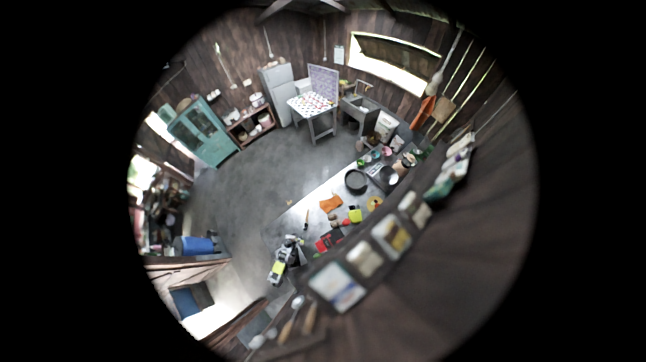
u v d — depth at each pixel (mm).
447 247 226
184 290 660
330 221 1065
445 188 346
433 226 370
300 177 2125
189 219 1660
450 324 63
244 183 2066
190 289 780
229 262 1445
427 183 491
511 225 79
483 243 127
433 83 342
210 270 1098
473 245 150
